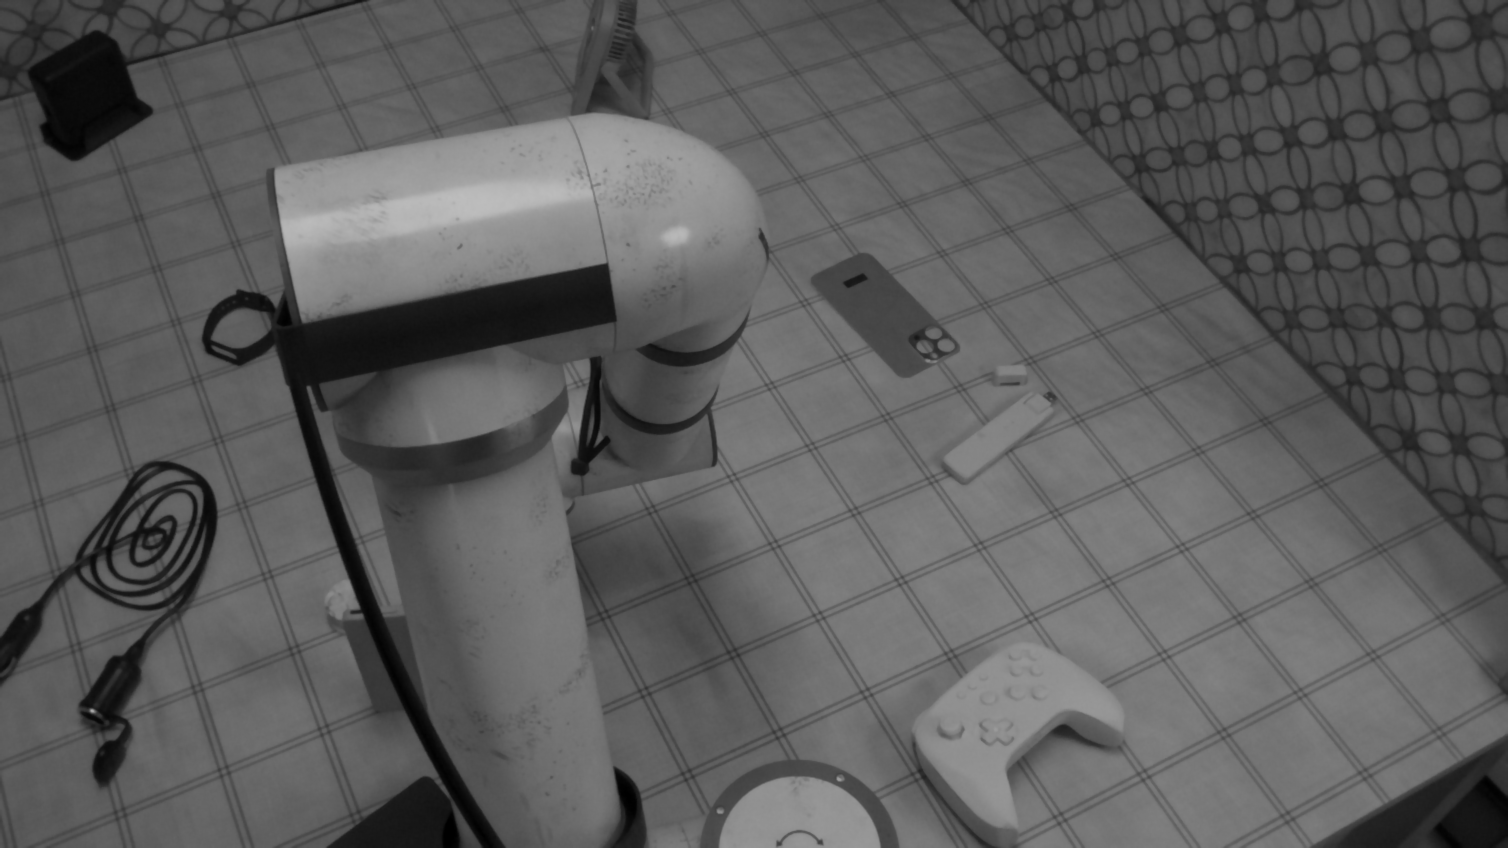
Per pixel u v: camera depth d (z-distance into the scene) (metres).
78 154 1.524
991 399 1.364
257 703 1.147
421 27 1.680
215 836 1.079
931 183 1.544
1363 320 1.317
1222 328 1.430
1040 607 1.226
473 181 0.657
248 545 1.238
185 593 1.191
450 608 0.724
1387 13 1.164
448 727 0.762
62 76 1.469
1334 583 1.250
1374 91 1.204
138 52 1.625
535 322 0.664
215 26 1.642
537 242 0.656
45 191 1.495
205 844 1.075
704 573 1.236
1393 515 1.297
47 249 1.444
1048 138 1.595
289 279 0.633
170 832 1.080
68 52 1.483
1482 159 1.134
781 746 1.140
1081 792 1.124
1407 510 1.301
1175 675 1.190
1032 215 1.519
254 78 1.615
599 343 0.695
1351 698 1.182
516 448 0.692
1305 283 1.362
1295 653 1.206
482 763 0.761
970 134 1.595
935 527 1.273
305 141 1.554
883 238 1.491
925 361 1.389
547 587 0.739
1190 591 1.241
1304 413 1.366
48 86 1.462
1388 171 1.223
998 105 1.627
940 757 1.094
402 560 0.727
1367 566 1.262
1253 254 1.419
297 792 1.103
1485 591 1.250
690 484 1.293
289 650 1.177
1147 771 1.137
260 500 1.267
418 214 0.647
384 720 1.142
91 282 1.418
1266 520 1.289
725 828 0.857
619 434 1.013
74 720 1.132
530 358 0.688
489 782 0.766
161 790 1.100
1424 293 1.237
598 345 0.697
